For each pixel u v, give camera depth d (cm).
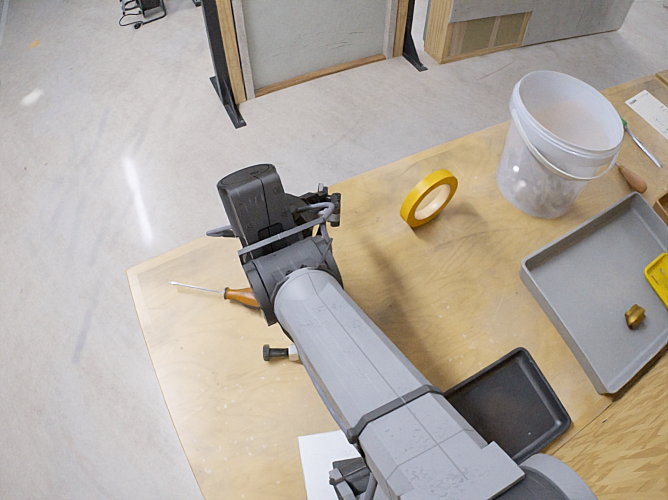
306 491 51.4
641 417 38.0
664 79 106.2
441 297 68.3
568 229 75.3
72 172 200.9
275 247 41.2
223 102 220.5
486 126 216.1
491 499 15.3
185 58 250.0
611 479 27.8
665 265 70.1
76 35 280.3
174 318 66.2
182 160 202.8
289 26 205.1
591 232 74.5
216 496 52.1
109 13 295.6
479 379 60.4
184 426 57.3
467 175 81.7
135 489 125.2
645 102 98.5
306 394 60.3
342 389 23.2
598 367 60.8
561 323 62.2
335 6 206.7
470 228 75.2
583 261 71.3
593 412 57.2
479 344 64.0
